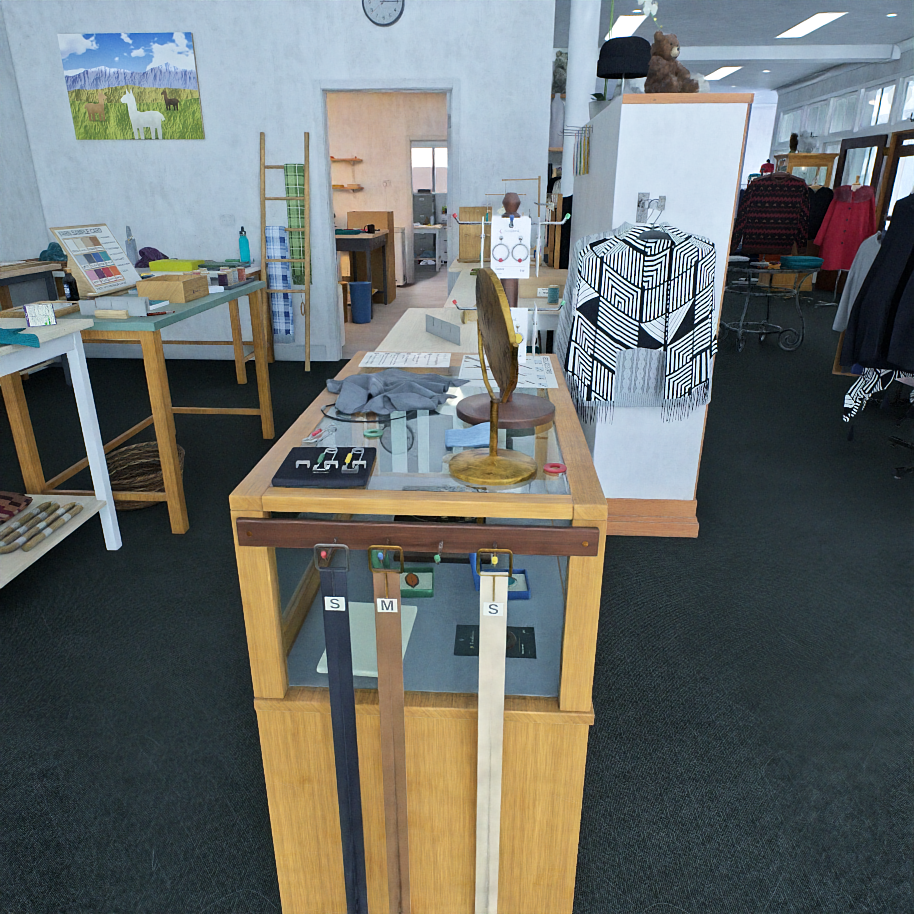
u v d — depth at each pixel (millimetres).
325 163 5273
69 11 5007
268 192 5374
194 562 2654
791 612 2340
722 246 2454
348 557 890
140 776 1682
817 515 3043
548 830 1098
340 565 1401
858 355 3399
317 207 5392
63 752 1754
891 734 1814
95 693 1960
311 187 5341
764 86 12065
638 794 1632
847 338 3481
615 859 1473
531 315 2781
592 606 944
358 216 8464
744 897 1394
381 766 1071
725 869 1452
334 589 908
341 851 1143
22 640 2192
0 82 5031
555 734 1028
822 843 1510
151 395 2662
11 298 5196
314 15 4922
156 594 2443
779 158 9672
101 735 1809
